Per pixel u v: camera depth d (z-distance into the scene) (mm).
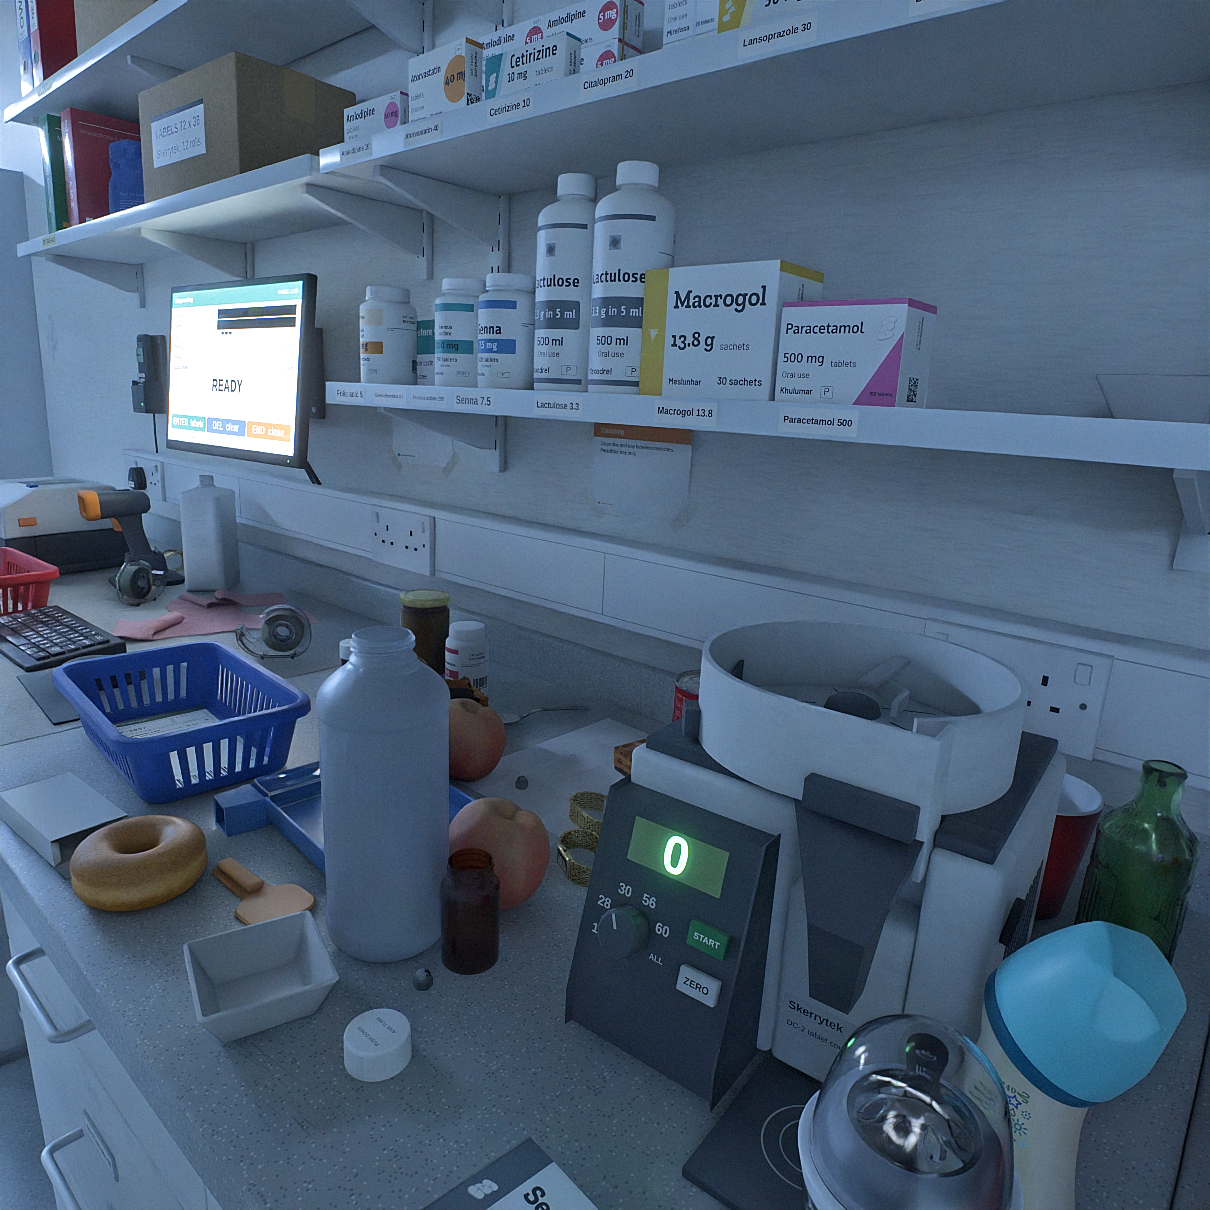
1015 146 672
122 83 1419
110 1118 704
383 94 1186
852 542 822
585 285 758
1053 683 669
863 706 488
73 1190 884
